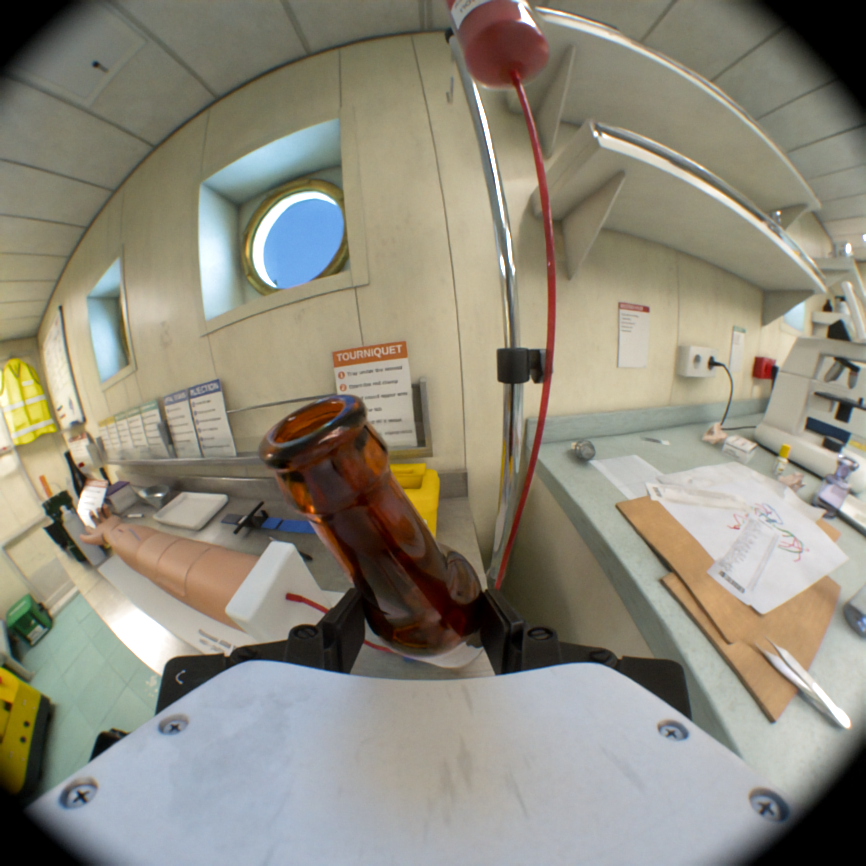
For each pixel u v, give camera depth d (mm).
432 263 371
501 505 300
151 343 436
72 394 513
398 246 362
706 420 411
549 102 160
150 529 236
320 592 245
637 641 127
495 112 224
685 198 128
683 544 152
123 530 229
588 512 258
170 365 460
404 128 256
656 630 104
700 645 65
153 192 256
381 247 363
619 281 343
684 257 284
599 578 219
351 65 165
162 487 578
